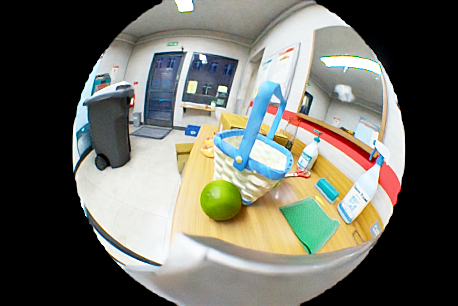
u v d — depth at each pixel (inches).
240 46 76.95
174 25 41.39
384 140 4.81
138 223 21.47
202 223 6.14
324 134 17.47
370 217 4.29
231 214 5.82
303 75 22.66
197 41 66.00
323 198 11.19
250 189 7.15
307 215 8.15
